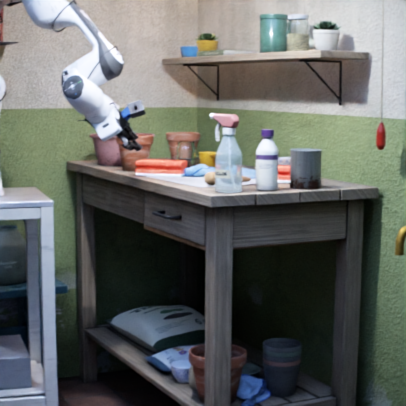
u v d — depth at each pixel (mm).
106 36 3460
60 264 3490
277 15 2871
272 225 2498
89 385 3460
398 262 2556
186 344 3130
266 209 2483
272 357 2677
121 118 2620
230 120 2409
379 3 2565
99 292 3575
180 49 3475
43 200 2654
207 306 2478
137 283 3643
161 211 2694
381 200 2614
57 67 3390
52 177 3434
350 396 2686
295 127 3012
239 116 3353
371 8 2600
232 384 2622
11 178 3364
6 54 3298
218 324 2455
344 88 2748
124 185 3000
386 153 2581
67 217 3480
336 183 2692
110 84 3492
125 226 3591
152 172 2856
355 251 2627
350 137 2735
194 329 3183
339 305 2661
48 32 3358
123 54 3500
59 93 3406
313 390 2763
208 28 3540
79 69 2539
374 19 2591
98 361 3608
